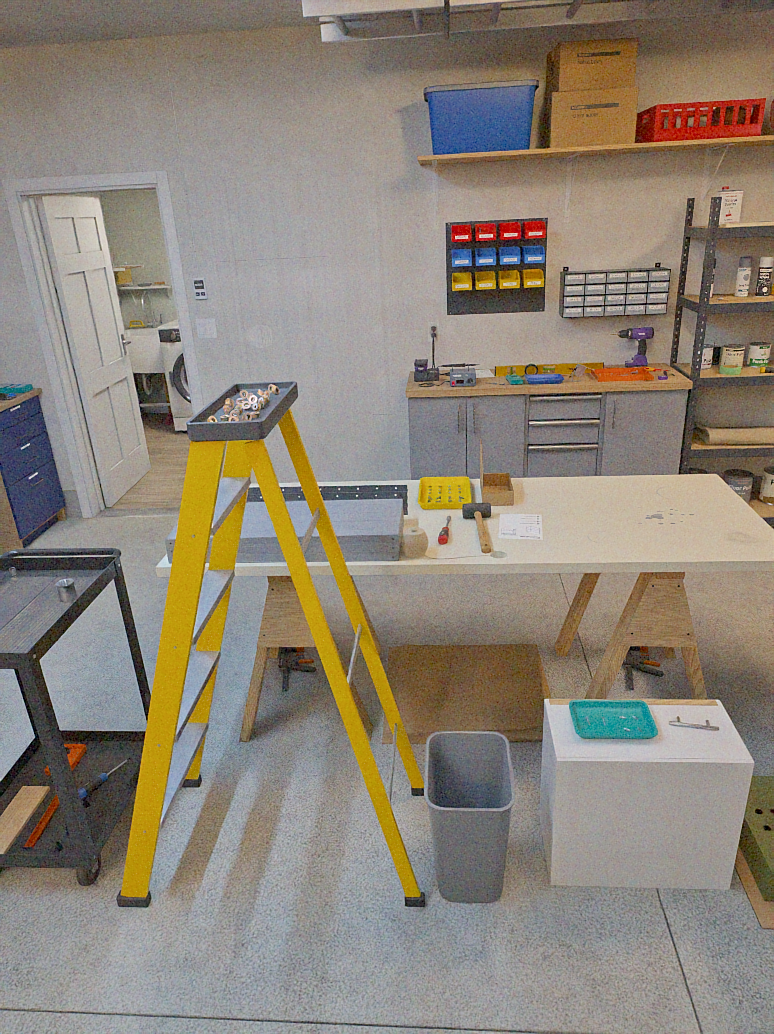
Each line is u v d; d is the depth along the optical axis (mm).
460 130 3373
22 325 4269
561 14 2818
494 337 4105
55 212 4262
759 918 1882
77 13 3165
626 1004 1704
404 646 3129
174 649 1697
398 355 4185
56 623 1830
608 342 4072
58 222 4320
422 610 3436
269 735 2655
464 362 4175
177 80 3694
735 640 3078
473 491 2762
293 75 3649
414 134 3718
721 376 3720
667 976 1761
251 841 2205
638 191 3752
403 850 1905
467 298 4019
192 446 1510
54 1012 1762
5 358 4359
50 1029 1714
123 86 3723
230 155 3819
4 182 3941
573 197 3785
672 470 3859
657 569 2162
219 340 4223
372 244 3949
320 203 3883
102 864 2152
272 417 1543
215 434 1481
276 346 4214
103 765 2362
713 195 3736
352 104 3683
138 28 3455
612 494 2666
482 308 4042
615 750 1857
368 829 2227
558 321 4045
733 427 4156
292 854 2153
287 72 3646
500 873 1923
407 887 1951
